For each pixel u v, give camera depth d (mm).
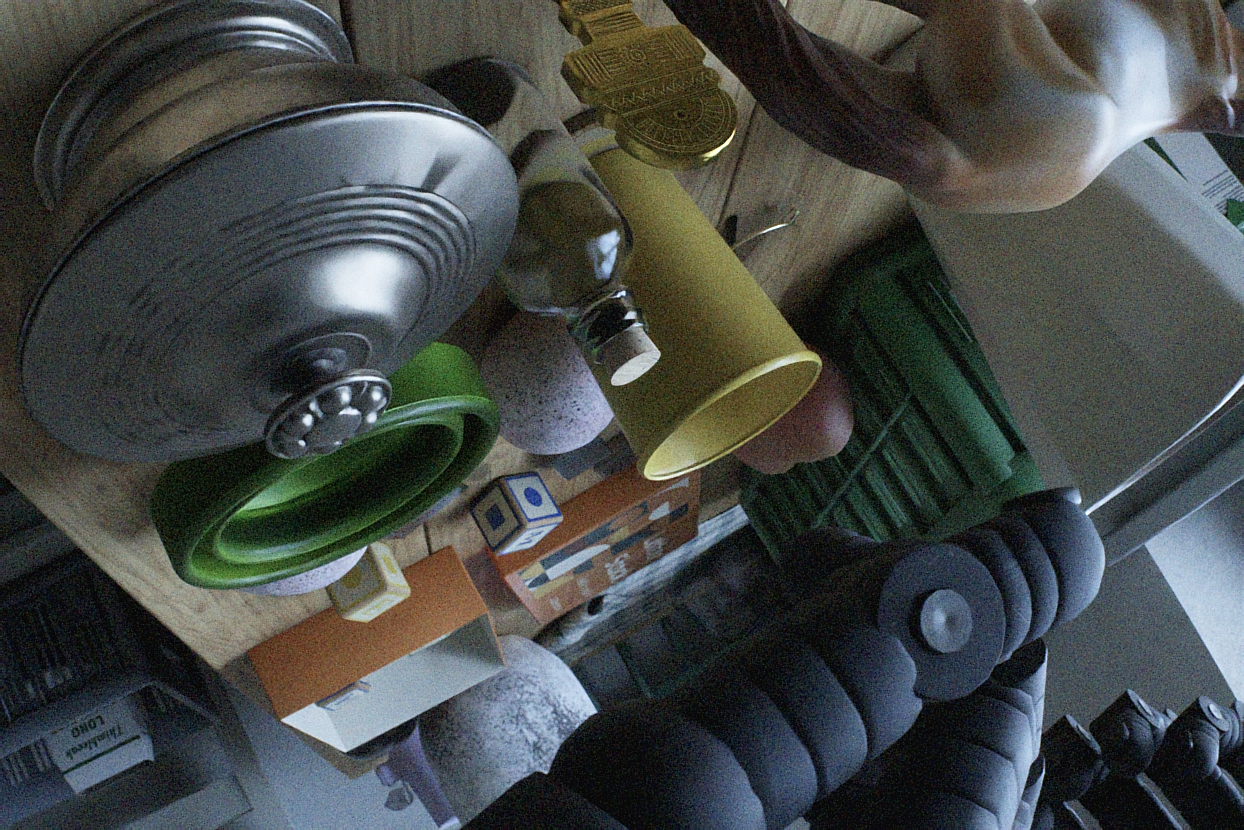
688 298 370
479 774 925
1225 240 394
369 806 1450
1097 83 273
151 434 261
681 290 371
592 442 649
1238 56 297
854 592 122
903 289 632
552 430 465
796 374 406
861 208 590
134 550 477
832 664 113
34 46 226
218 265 220
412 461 413
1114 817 289
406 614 694
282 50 248
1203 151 565
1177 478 1032
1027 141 267
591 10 227
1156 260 386
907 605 117
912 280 630
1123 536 1085
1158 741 273
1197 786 277
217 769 1440
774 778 107
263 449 317
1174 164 564
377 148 225
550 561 779
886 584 117
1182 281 380
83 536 439
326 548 421
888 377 657
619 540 832
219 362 236
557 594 879
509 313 482
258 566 404
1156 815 287
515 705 941
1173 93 292
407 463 414
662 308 370
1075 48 275
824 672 112
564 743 111
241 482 317
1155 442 377
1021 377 426
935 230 457
